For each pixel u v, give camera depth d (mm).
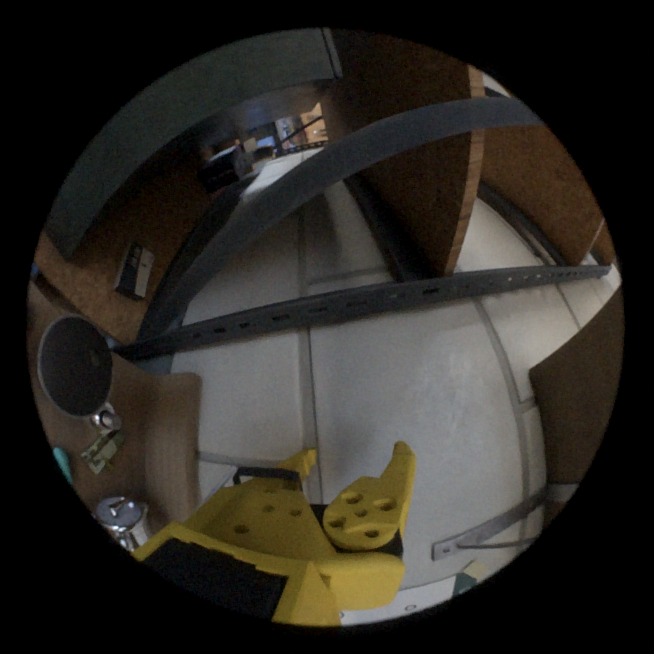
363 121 216
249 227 115
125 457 121
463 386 167
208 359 242
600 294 132
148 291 289
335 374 202
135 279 236
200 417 200
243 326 228
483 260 242
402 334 210
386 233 247
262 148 454
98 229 152
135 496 102
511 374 158
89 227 96
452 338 195
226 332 212
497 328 187
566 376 86
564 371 90
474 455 129
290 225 371
